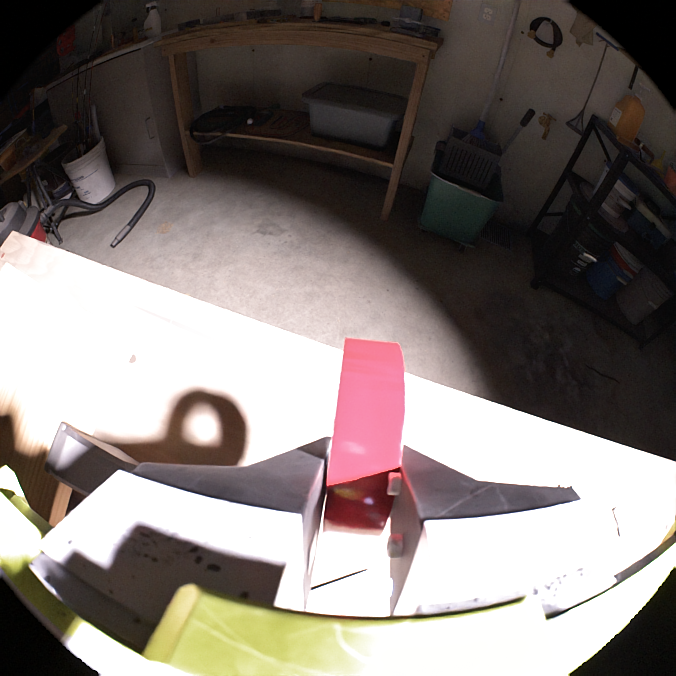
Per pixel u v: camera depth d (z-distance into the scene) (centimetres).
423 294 125.6
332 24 64.9
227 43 77.8
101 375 18.2
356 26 64.5
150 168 149.2
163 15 82.0
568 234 104.3
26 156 81.4
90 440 15.4
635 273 104.2
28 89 178.6
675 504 19.8
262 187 150.8
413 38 63.0
